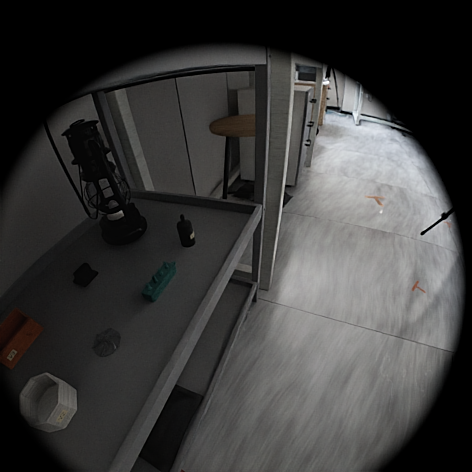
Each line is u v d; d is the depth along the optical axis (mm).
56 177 562
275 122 497
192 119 1077
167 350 326
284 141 524
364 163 1899
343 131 2656
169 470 439
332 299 947
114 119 644
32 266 455
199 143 1207
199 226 529
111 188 395
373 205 1411
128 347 334
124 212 428
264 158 441
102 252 498
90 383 300
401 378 697
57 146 531
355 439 600
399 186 1585
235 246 431
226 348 608
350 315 886
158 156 935
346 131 2658
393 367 727
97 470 225
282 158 558
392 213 1339
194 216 560
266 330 879
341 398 686
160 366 311
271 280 1000
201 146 1235
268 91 346
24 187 485
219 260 445
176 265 446
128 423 263
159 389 266
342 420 642
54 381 288
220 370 570
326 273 1047
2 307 402
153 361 317
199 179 1321
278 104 464
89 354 331
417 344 767
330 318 887
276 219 709
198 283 409
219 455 616
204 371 596
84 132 331
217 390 746
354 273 1032
